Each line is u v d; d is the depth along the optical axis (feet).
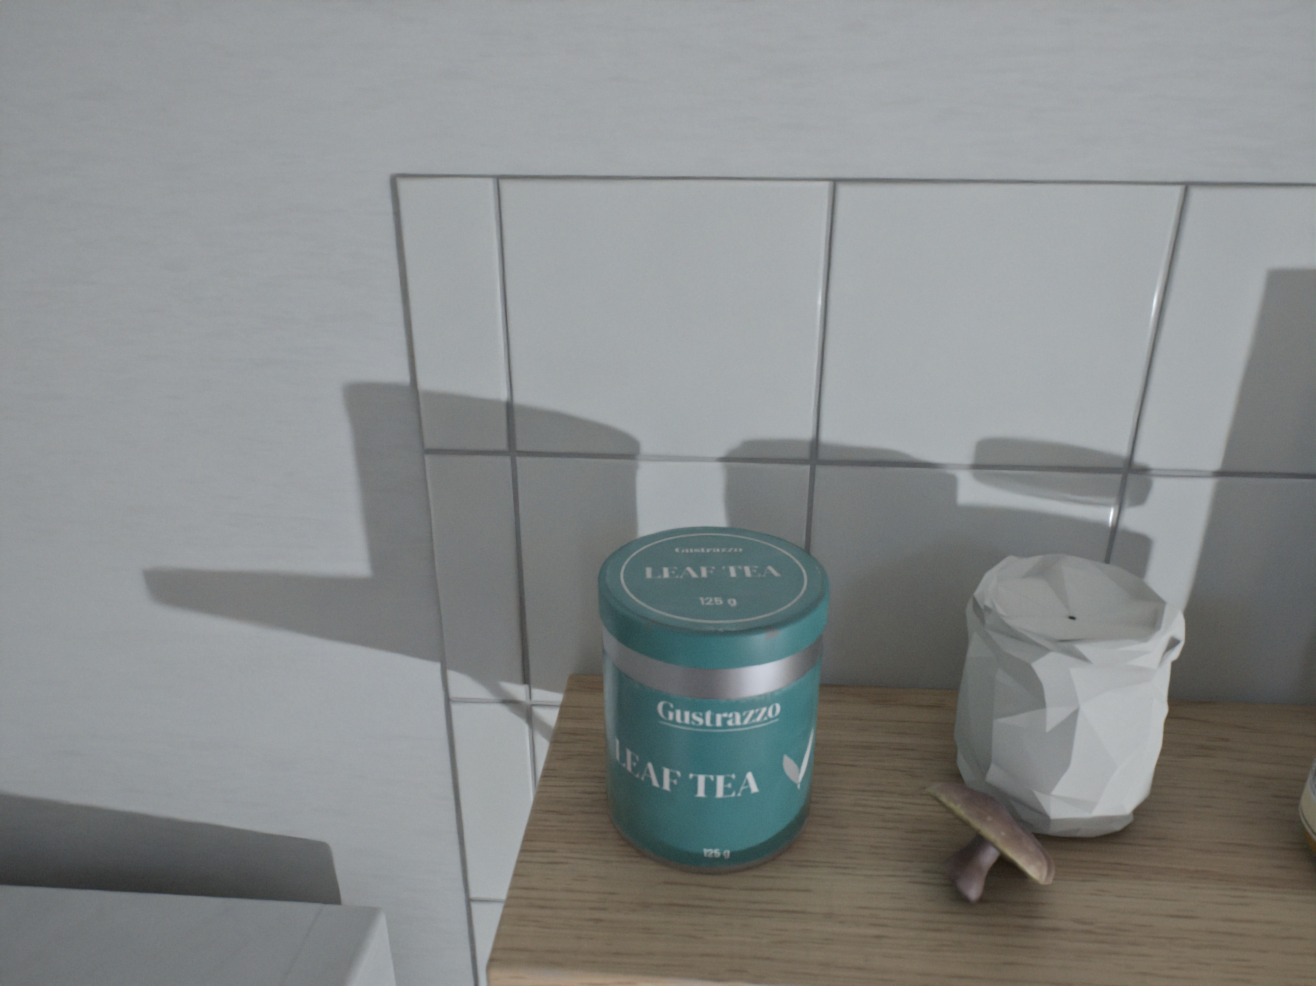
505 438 1.579
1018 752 1.292
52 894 1.868
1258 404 1.474
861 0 1.311
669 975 1.137
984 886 1.266
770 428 1.543
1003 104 1.350
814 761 1.497
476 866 1.951
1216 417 1.486
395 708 1.831
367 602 1.742
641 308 1.479
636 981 1.134
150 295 1.542
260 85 1.405
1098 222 1.386
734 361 1.503
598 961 1.154
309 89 1.403
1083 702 1.216
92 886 2.072
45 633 1.817
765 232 1.423
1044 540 1.586
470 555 1.669
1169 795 1.430
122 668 1.838
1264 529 1.553
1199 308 1.423
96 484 1.684
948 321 1.456
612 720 1.283
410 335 1.540
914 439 1.533
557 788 1.437
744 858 1.277
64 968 1.712
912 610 1.654
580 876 1.277
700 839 1.257
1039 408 1.500
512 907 1.229
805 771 1.301
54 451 1.664
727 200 1.409
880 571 1.629
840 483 1.571
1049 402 1.495
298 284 1.519
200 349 1.573
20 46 1.406
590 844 1.331
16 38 1.402
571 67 1.368
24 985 1.679
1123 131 1.353
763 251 1.434
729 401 1.529
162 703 1.864
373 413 1.597
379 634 1.768
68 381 1.611
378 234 1.479
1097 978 1.136
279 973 1.705
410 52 1.374
